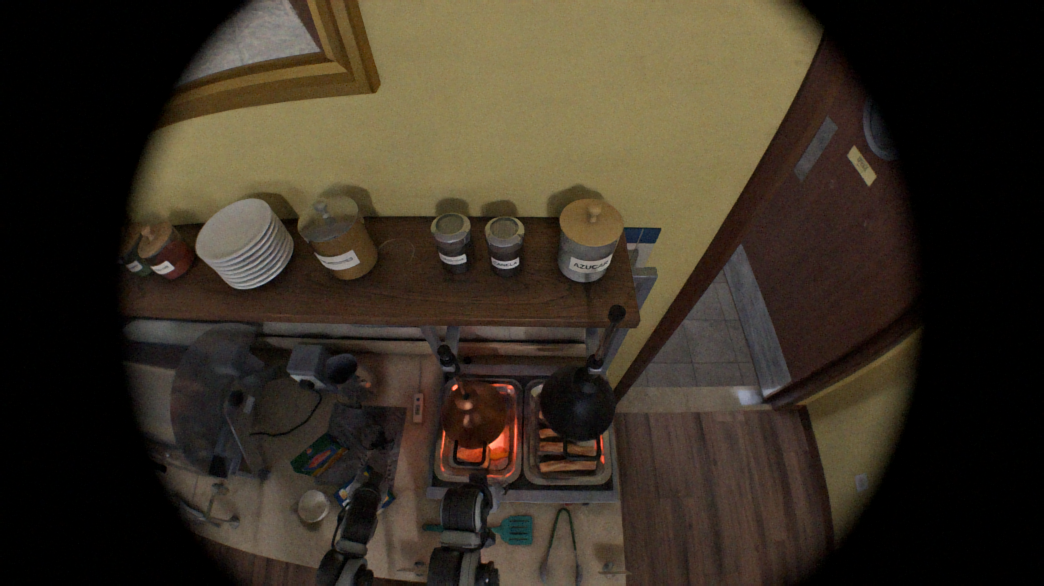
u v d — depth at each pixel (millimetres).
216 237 576
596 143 572
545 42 442
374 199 683
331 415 1128
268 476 1017
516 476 962
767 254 1983
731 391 2034
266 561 1560
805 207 1655
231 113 514
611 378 1510
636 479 1796
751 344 2133
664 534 1650
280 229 616
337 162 608
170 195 655
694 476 1792
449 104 520
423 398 1148
